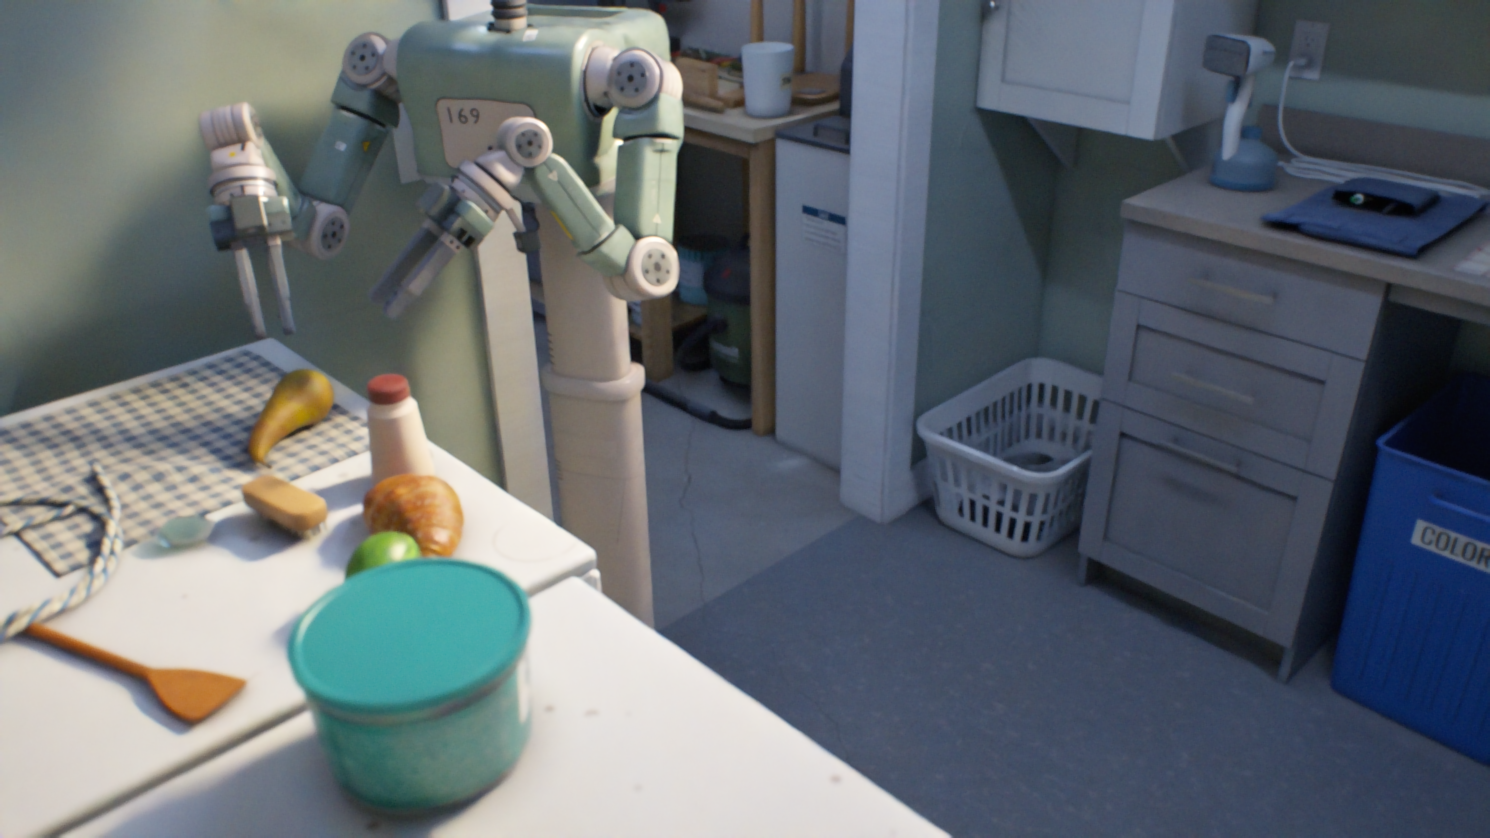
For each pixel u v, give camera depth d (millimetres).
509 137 1241
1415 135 2289
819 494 3006
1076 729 2232
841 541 2812
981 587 2640
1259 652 2426
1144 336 2292
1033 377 3091
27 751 834
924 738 2215
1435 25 2218
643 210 1346
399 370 1783
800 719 2266
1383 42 2292
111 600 993
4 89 1306
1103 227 2880
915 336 2693
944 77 2477
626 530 1865
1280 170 2362
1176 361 2259
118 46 1371
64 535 1081
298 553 1053
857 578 2677
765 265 3053
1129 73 2304
